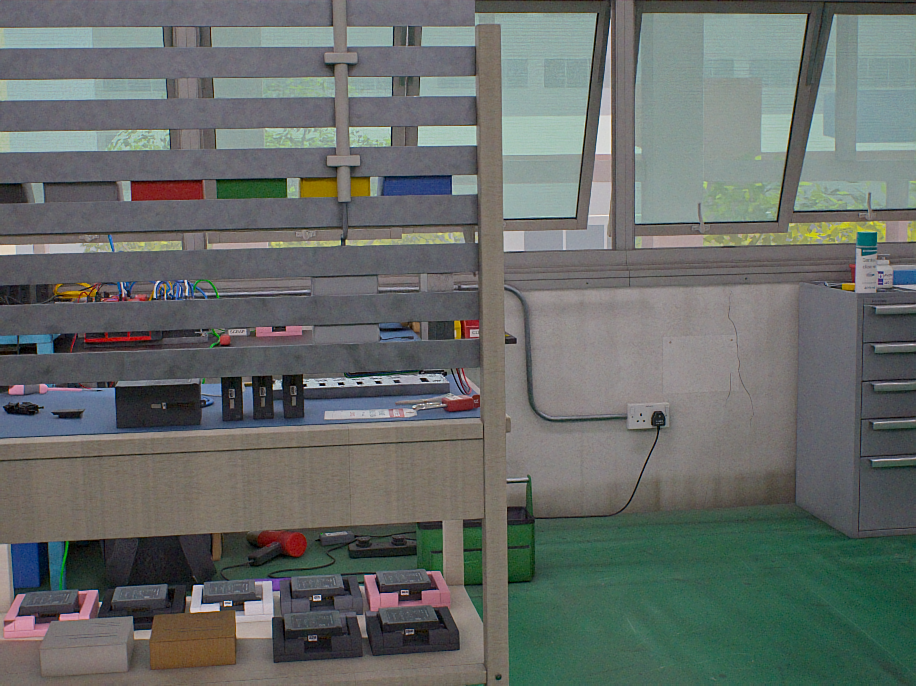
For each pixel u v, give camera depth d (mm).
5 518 1975
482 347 2053
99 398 2337
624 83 4592
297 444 2025
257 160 1991
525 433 4637
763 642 3412
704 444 4742
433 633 2198
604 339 4640
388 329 4326
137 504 2003
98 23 1933
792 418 4781
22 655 2212
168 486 2007
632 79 4595
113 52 1941
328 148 2004
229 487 2021
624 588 3875
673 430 4718
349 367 2049
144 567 3864
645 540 4373
